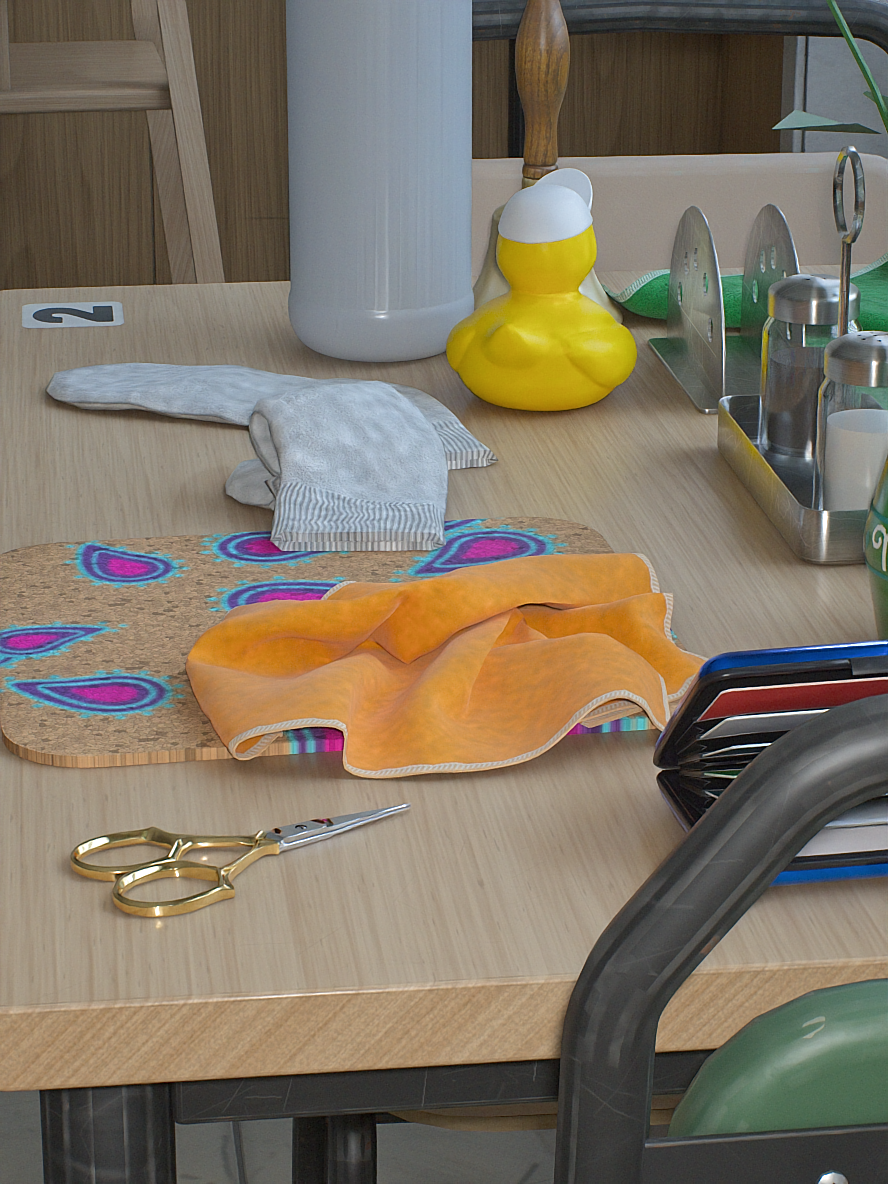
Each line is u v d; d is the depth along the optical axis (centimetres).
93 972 81.3
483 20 163.5
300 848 88.9
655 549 114.9
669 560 113.7
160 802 92.1
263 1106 86.8
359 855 88.4
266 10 359.6
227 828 90.3
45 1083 80.2
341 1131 139.4
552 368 130.2
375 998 80.6
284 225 368.2
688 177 165.1
